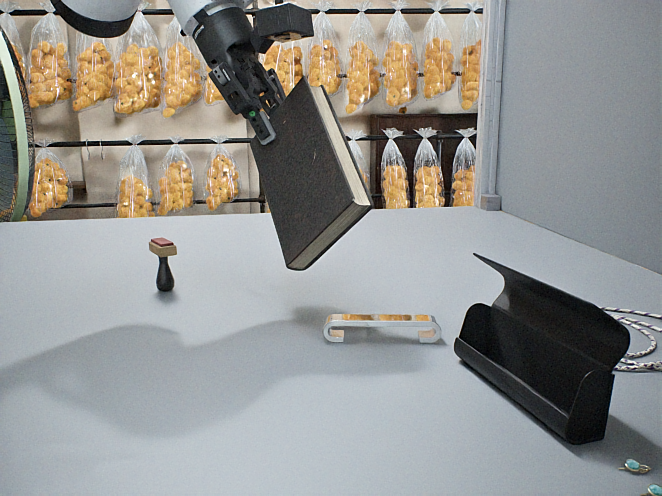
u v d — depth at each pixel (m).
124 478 0.398
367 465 0.409
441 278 0.853
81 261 0.971
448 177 3.489
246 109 0.697
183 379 0.543
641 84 0.885
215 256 0.995
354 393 0.513
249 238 1.130
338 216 0.610
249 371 0.558
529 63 1.230
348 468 0.406
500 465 0.408
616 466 0.405
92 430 0.458
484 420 0.466
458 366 0.564
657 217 0.862
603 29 0.972
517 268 0.902
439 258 0.966
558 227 1.142
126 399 0.506
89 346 0.621
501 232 1.160
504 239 1.099
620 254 0.952
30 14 2.668
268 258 0.978
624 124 0.928
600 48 0.983
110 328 0.672
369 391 0.516
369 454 0.422
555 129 1.137
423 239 1.106
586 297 0.762
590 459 0.414
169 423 0.467
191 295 0.788
